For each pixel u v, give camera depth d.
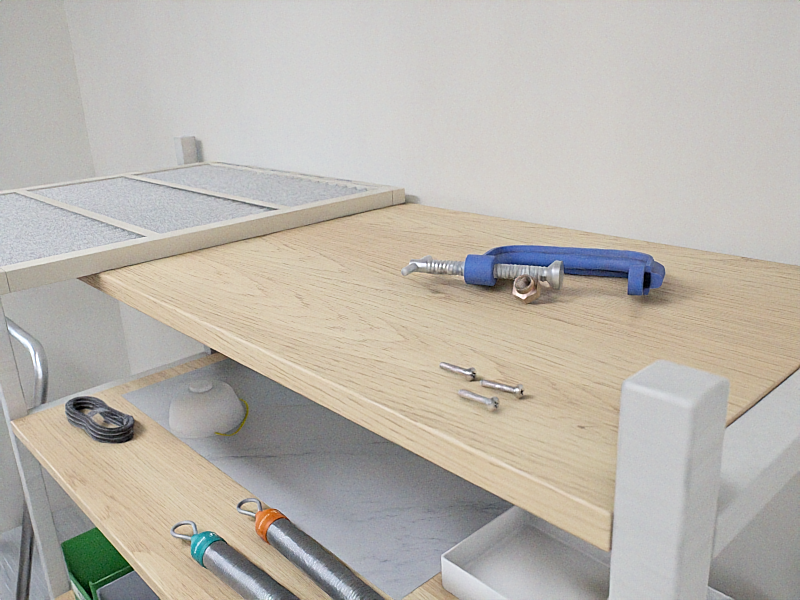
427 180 0.907
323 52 0.995
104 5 1.475
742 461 0.326
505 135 0.798
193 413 1.094
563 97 0.732
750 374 0.405
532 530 0.843
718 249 0.652
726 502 0.298
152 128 1.453
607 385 0.401
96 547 1.296
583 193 0.743
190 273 0.658
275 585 0.737
